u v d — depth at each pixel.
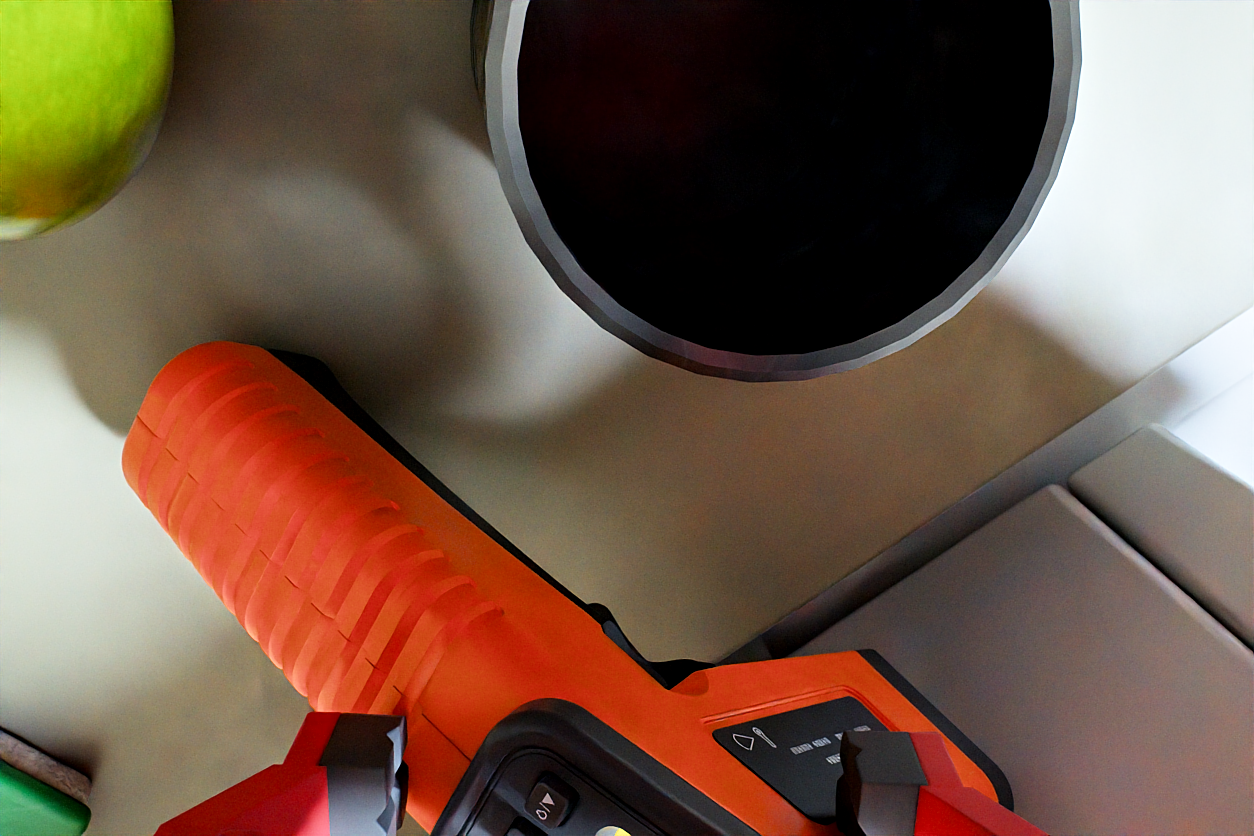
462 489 0.281
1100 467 0.346
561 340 0.272
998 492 0.370
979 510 0.371
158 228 0.251
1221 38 0.269
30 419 0.261
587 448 0.282
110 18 0.184
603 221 0.247
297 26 0.242
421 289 0.263
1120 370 0.294
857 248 0.210
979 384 0.290
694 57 0.249
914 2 0.215
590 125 0.251
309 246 0.257
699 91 0.251
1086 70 0.268
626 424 0.281
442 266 0.262
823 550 0.300
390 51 0.246
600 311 0.171
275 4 0.240
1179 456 0.330
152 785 0.296
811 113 0.256
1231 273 0.289
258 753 0.297
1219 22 0.268
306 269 0.259
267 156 0.250
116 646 0.282
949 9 0.201
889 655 0.334
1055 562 0.324
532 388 0.275
